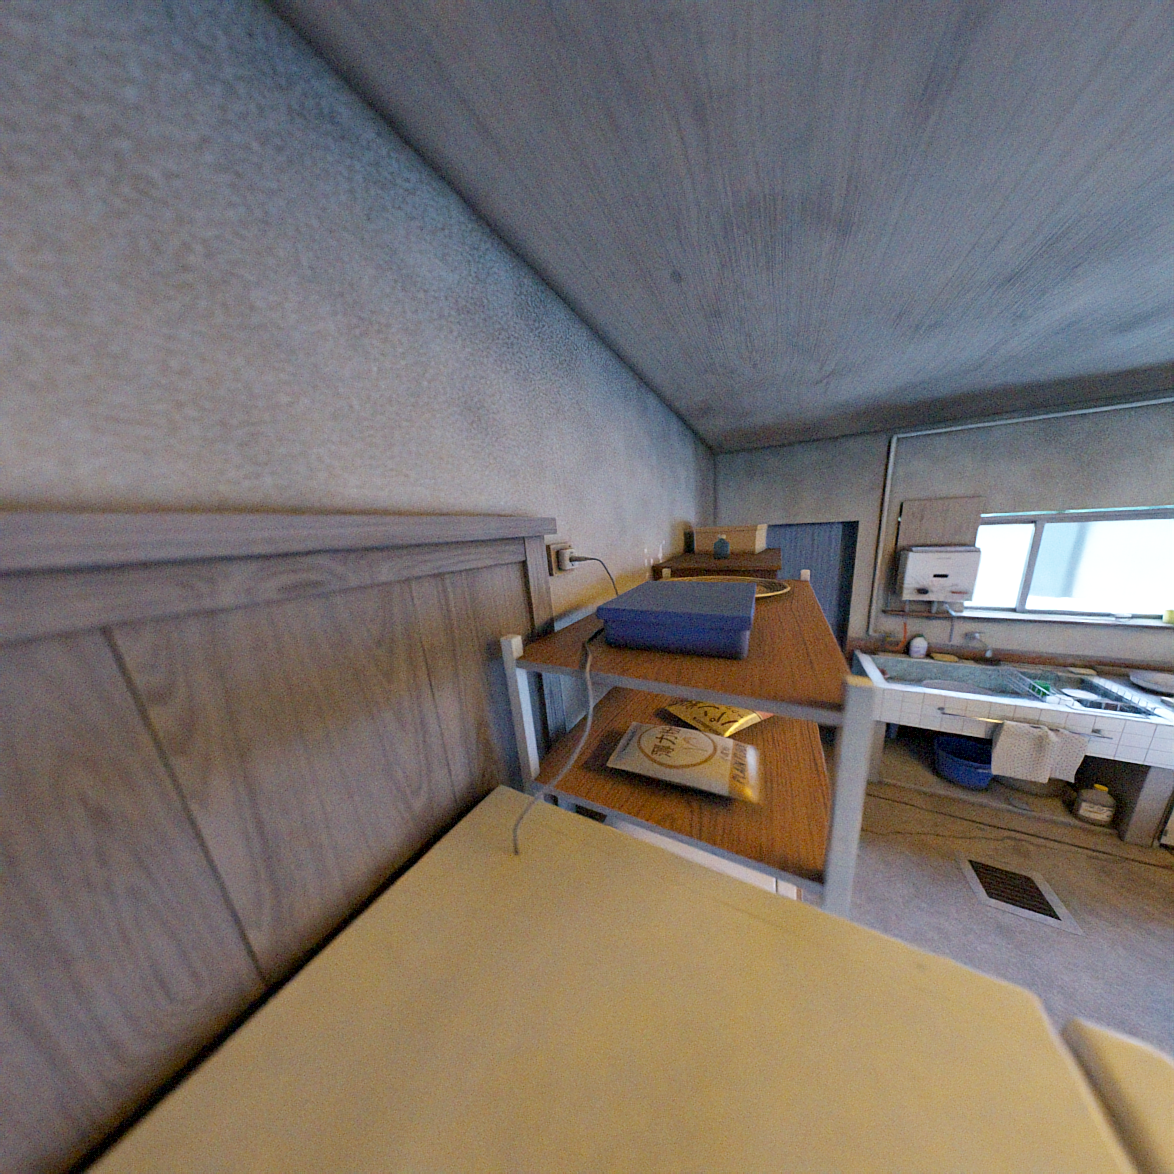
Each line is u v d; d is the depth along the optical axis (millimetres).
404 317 430
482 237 532
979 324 906
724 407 1453
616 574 1031
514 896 366
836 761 350
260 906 306
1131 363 1216
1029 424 1729
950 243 626
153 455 263
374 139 391
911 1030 256
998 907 1323
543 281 667
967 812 1747
